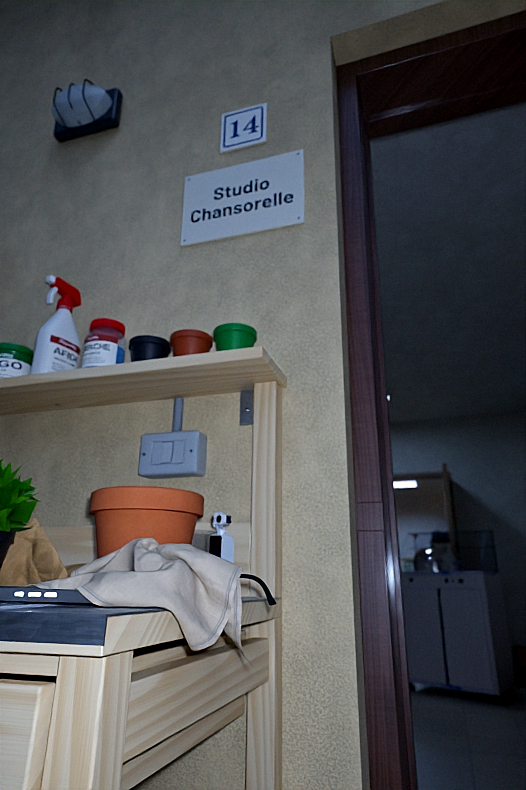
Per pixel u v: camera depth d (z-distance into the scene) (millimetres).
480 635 4347
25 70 1667
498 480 6092
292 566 911
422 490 11669
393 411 6269
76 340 1152
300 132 1232
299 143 1222
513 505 5960
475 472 6196
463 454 6303
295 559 913
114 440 1112
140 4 1591
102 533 740
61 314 1144
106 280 1271
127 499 723
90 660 427
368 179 1397
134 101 1456
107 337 1064
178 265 1216
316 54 1297
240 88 1342
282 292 1102
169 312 1179
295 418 1000
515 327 4168
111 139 1434
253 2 1433
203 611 538
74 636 415
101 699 416
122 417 1125
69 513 1087
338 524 910
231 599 534
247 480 989
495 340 4395
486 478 6138
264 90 1313
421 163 2552
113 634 421
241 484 990
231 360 901
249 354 892
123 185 1361
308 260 1108
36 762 411
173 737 605
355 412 1050
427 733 3350
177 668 552
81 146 1464
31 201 1454
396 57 1318
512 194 2750
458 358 4757
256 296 1120
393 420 6621
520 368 4960
